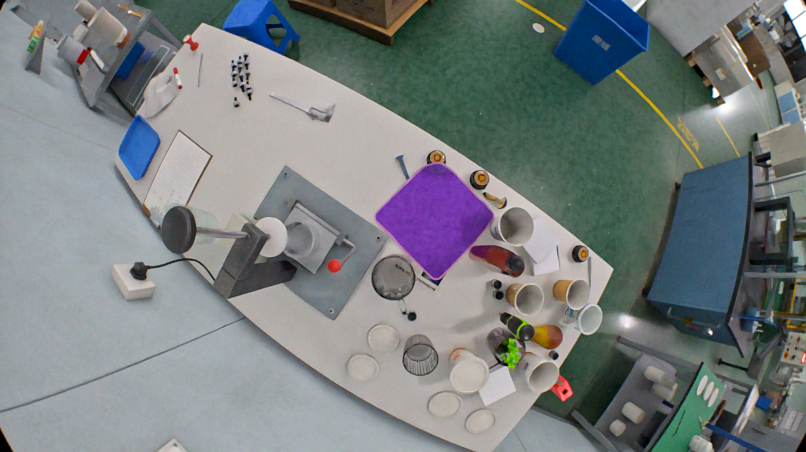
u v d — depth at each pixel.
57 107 0.481
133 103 1.419
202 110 0.732
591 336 1.492
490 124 1.610
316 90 0.735
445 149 0.719
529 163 1.590
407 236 0.697
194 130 0.726
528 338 0.502
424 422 0.652
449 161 0.716
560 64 1.664
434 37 1.669
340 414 0.568
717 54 1.262
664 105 1.661
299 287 0.672
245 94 0.735
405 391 0.661
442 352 0.672
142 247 0.563
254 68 0.744
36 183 0.244
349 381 0.663
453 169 0.715
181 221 0.228
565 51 1.554
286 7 1.705
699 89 1.708
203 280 0.700
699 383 0.676
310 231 0.661
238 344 0.570
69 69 0.805
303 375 0.636
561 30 1.700
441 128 1.605
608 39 1.193
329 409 0.563
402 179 0.712
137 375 0.263
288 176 0.697
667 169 1.603
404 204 0.704
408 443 0.584
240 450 0.297
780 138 0.466
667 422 0.705
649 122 1.638
